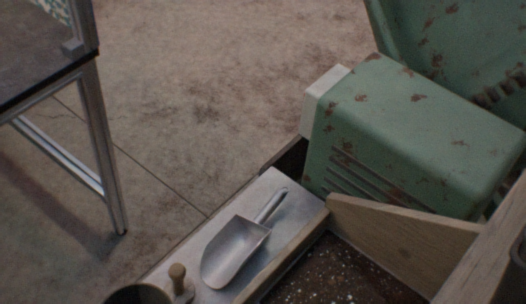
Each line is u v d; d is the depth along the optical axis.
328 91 1.132
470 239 0.951
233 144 2.506
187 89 2.708
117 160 2.407
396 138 1.059
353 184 1.188
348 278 1.075
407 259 1.097
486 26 1.255
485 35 1.258
